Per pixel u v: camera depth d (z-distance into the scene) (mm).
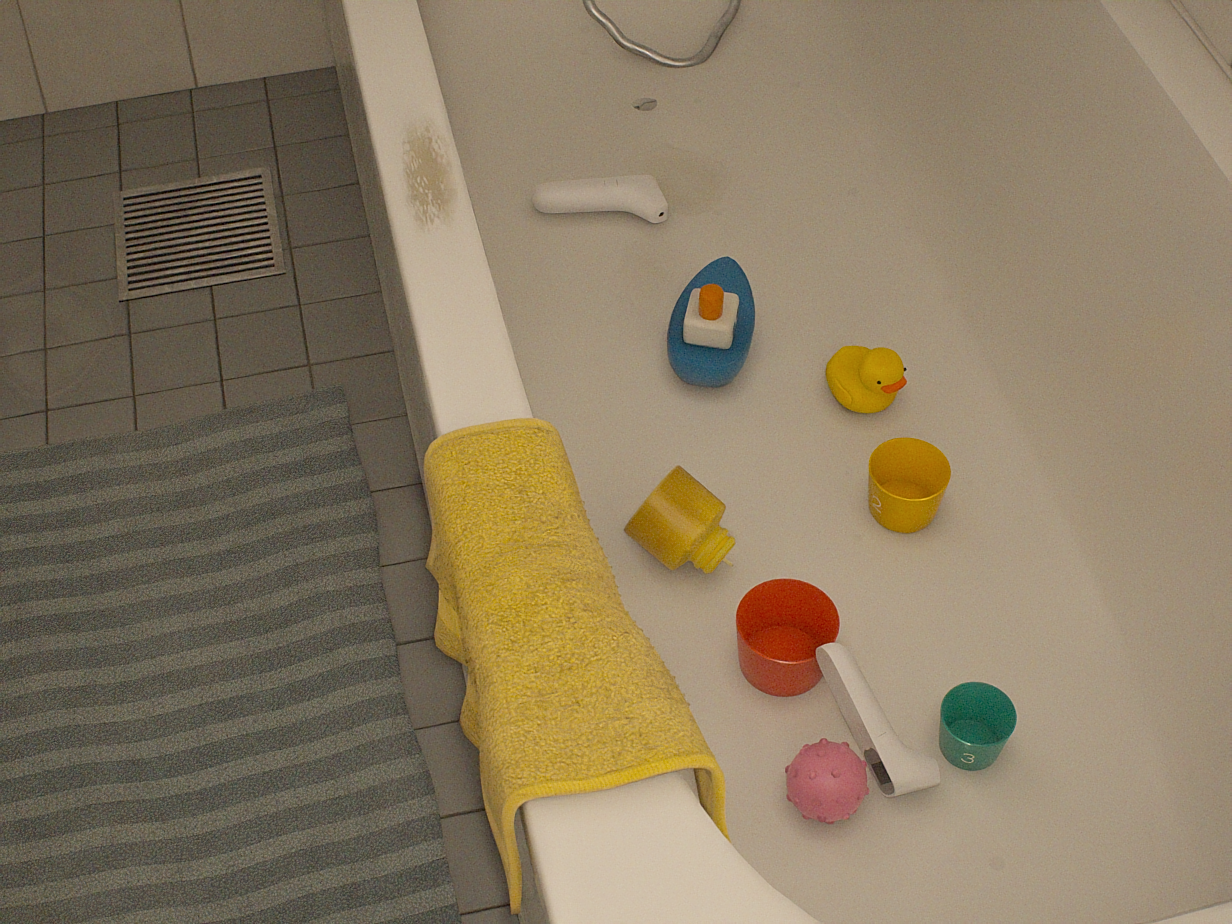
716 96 2032
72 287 2047
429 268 1235
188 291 2042
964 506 1635
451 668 1701
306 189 2161
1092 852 1392
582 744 972
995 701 1453
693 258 1854
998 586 1574
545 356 1752
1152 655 1485
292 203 2144
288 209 2136
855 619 1551
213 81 2293
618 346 1768
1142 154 1438
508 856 1001
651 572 1582
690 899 921
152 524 1809
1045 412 1654
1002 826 1412
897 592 1571
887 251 1857
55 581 1760
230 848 1566
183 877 1546
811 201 1914
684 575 1582
